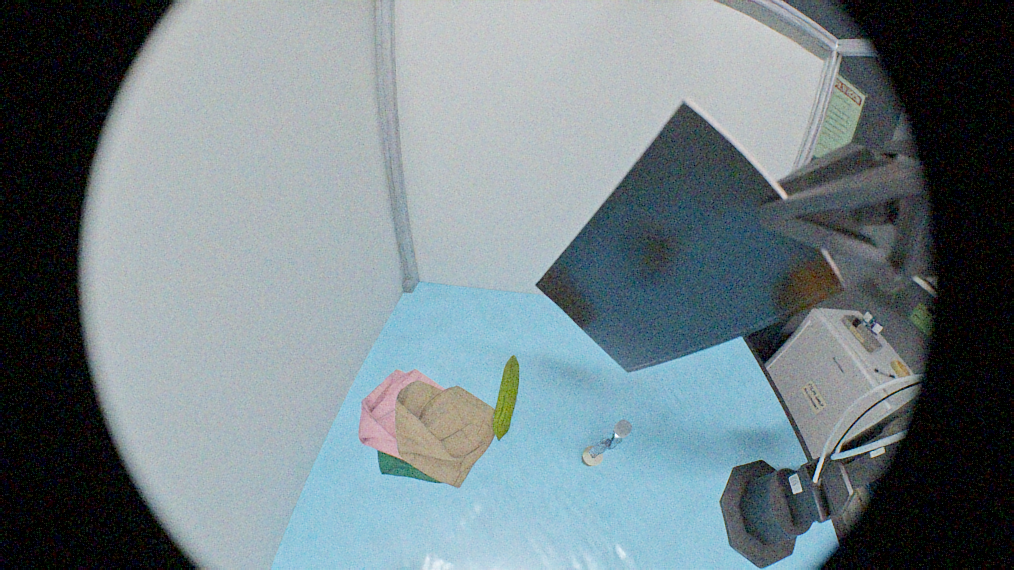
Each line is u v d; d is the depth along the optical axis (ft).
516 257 2.258
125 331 0.285
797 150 1.316
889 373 1.115
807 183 0.285
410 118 1.634
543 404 1.574
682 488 1.061
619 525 0.947
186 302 0.497
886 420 1.145
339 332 1.422
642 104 1.427
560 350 1.947
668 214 0.454
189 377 0.484
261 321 0.836
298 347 1.065
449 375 1.714
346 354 1.497
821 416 1.688
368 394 1.515
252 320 0.788
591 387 1.681
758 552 0.622
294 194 0.966
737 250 0.386
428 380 1.656
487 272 2.383
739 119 1.327
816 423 1.725
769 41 0.936
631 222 0.521
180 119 0.378
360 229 1.574
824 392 1.746
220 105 0.499
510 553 0.857
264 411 0.805
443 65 1.407
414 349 1.866
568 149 1.685
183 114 0.382
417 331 2.013
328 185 1.195
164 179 0.380
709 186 0.369
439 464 1.149
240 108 0.581
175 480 0.329
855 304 2.208
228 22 0.389
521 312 2.269
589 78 1.384
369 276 1.751
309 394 1.123
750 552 0.640
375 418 1.302
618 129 1.554
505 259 2.281
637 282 0.597
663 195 0.439
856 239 0.188
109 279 0.244
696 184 0.384
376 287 1.865
